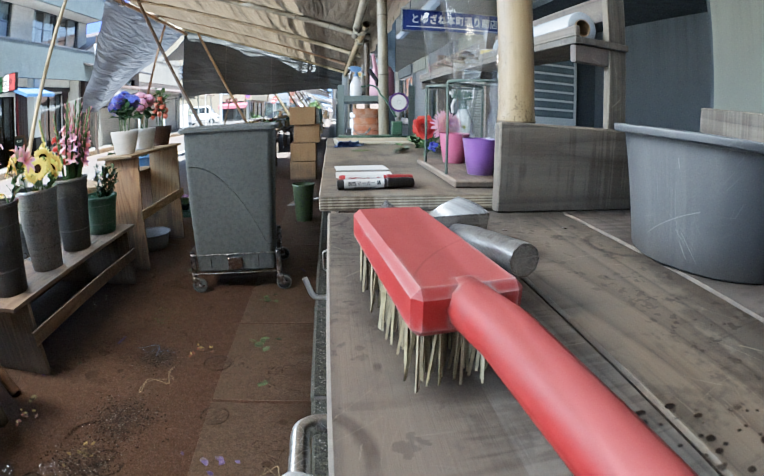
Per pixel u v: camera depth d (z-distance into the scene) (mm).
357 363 209
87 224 1826
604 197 539
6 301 1169
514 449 145
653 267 331
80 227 1774
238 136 2069
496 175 520
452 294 172
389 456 145
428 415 169
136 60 6115
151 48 6438
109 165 2310
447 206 442
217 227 2164
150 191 3090
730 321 222
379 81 2237
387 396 182
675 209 310
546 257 364
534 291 302
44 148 1635
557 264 346
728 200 266
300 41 5197
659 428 142
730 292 265
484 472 134
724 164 261
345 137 2072
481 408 172
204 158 2058
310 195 3692
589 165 525
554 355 114
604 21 735
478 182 803
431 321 172
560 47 797
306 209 3700
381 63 2206
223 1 3476
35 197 1404
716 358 185
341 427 161
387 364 208
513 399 177
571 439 90
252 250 2236
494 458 141
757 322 214
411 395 183
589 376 103
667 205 317
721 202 271
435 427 161
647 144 328
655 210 334
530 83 576
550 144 512
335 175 941
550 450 142
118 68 5344
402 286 184
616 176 534
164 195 3113
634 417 85
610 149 524
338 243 402
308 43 5214
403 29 6848
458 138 1026
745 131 455
